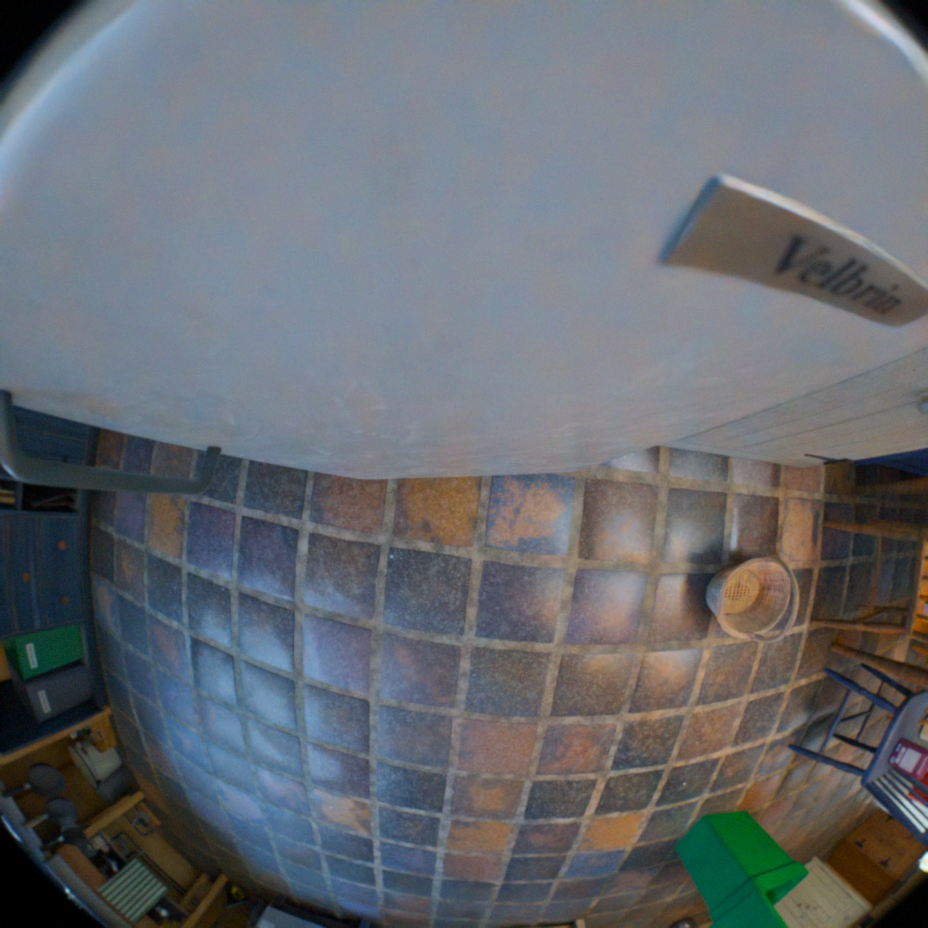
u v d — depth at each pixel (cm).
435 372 13.8
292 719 80.7
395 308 8.7
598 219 5.5
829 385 34.2
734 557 88.9
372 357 11.8
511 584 88.5
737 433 67.3
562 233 6.0
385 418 21.1
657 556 89.6
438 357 12.3
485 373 14.2
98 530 88.1
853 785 63.4
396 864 69.5
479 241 6.3
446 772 79.2
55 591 61.2
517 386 16.0
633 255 6.6
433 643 85.9
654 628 86.2
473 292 8.2
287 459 38.5
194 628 84.3
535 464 56.1
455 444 32.5
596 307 9.0
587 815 75.3
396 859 70.2
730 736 78.9
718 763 77.0
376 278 7.3
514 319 9.7
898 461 80.3
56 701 43.4
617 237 6.0
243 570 88.0
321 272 6.7
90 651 72.2
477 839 73.4
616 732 81.2
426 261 6.8
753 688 81.6
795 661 82.4
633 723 81.4
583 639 86.1
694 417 23.5
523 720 82.5
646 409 21.0
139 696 77.4
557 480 92.4
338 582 88.2
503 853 72.0
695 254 6.0
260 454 33.5
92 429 87.3
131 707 75.7
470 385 15.7
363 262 6.6
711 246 5.6
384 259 6.6
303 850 68.4
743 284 7.0
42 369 6.3
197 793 70.3
